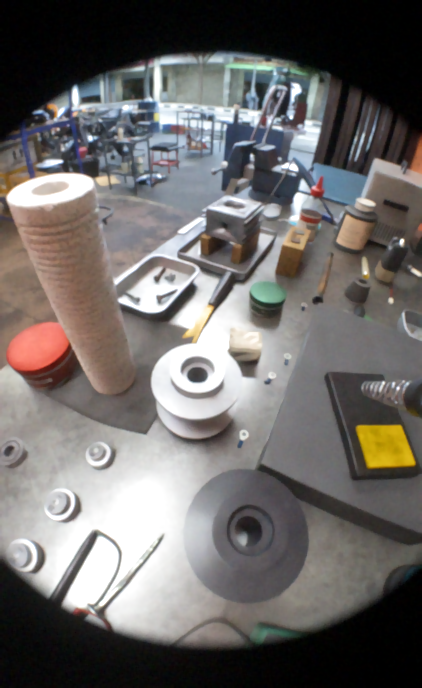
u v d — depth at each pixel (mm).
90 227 186
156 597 212
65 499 242
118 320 273
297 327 466
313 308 505
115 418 330
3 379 354
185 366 301
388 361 359
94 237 197
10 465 271
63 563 222
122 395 352
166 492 278
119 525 252
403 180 583
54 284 203
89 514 256
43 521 245
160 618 200
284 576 179
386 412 287
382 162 721
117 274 2075
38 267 193
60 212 161
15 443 286
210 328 450
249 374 390
